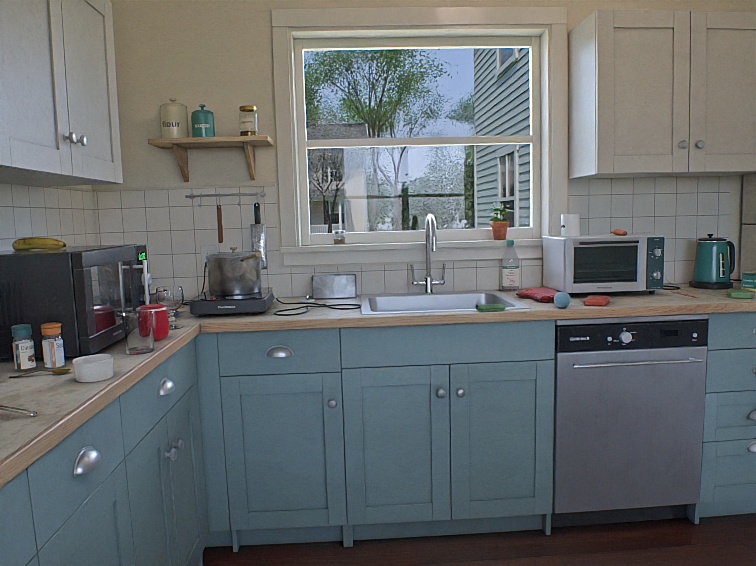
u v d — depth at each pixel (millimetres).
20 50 1470
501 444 2181
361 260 2657
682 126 2349
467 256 2678
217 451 2123
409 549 2181
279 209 2626
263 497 2160
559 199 2666
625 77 2324
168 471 1690
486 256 2682
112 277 1694
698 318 2144
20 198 1990
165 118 2428
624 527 2273
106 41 2007
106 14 2008
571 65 2569
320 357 2101
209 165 2589
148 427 1541
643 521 2311
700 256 2540
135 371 1413
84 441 1168
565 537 2222
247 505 2153
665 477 2208
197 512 1989
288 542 2244
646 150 2362
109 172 2012
